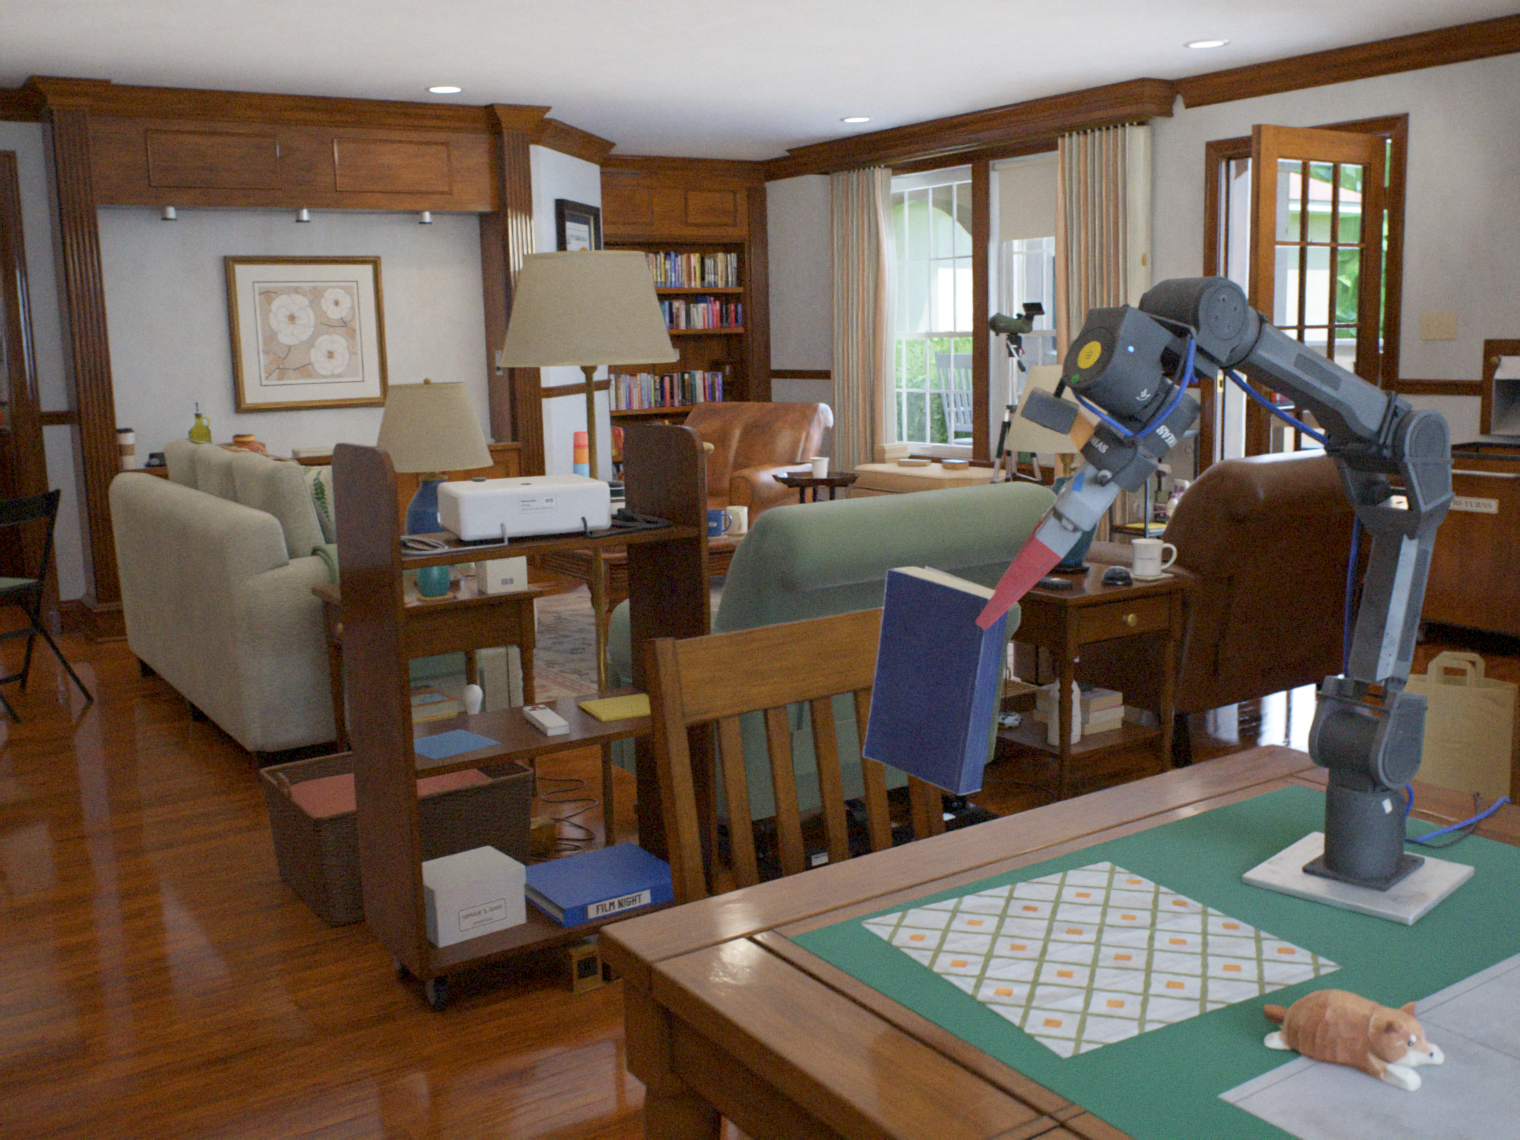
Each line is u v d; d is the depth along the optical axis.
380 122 6.961
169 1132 2.414
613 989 2.910
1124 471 1.177
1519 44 5.604
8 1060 2.670
